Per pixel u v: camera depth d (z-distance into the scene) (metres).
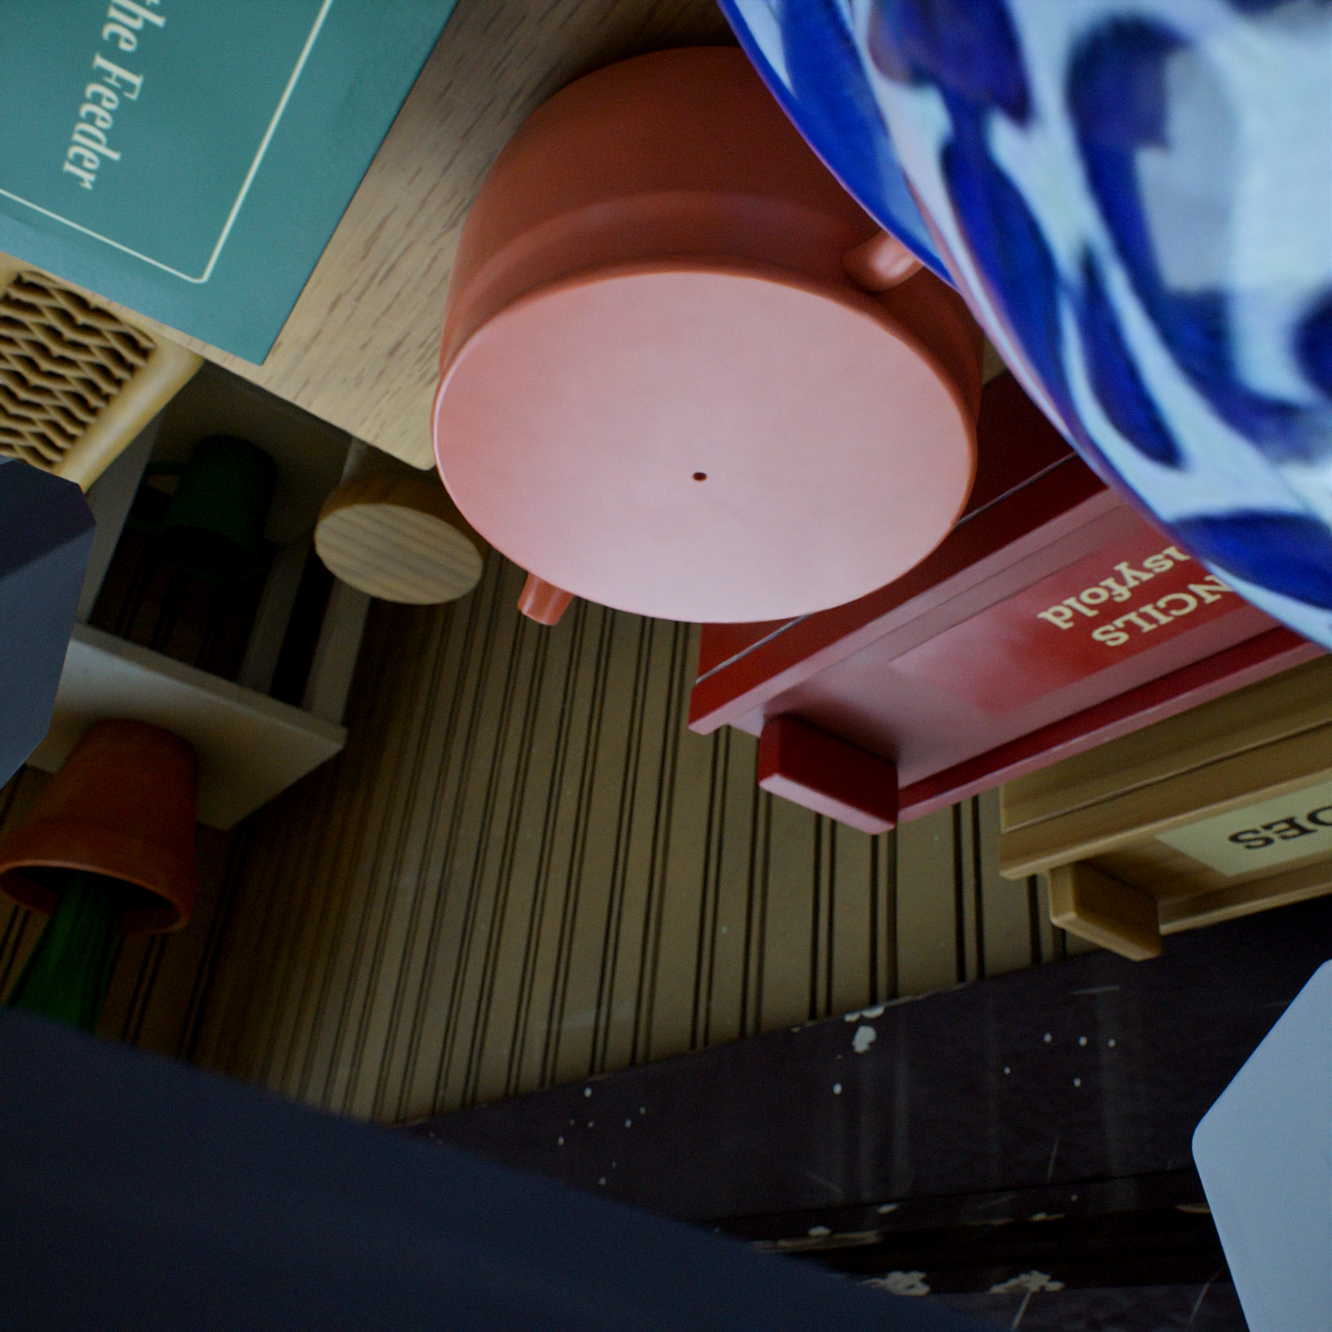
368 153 0.208
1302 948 0.394
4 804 1.179
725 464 0.223
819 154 0.072
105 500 1.039
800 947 0.600
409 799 1.030
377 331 0.283
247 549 1.197
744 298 0.191
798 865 0.624
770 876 0.637
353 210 0.256
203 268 0.231
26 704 0.085
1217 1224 0.100
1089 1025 0.442
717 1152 0.563
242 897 1.260
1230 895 0.380
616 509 0.236
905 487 0.224
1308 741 0.312
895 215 0.074
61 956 0.990
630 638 0.844
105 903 1.029
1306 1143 0.094
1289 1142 0.096
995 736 0.328
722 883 0.666
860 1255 0.450
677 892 0.694
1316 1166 0.092
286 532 1.359
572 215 0.199
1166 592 0.271
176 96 0.201
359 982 0.970
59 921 1.009
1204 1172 0.103
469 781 0.953
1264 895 0.372
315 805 1.197
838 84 0.067
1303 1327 0.088
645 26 0.218
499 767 0.925
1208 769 0.331
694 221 0.193
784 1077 0.548
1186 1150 0.398
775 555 0.243
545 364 0.206
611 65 0.217
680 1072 0.603
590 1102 0.650
